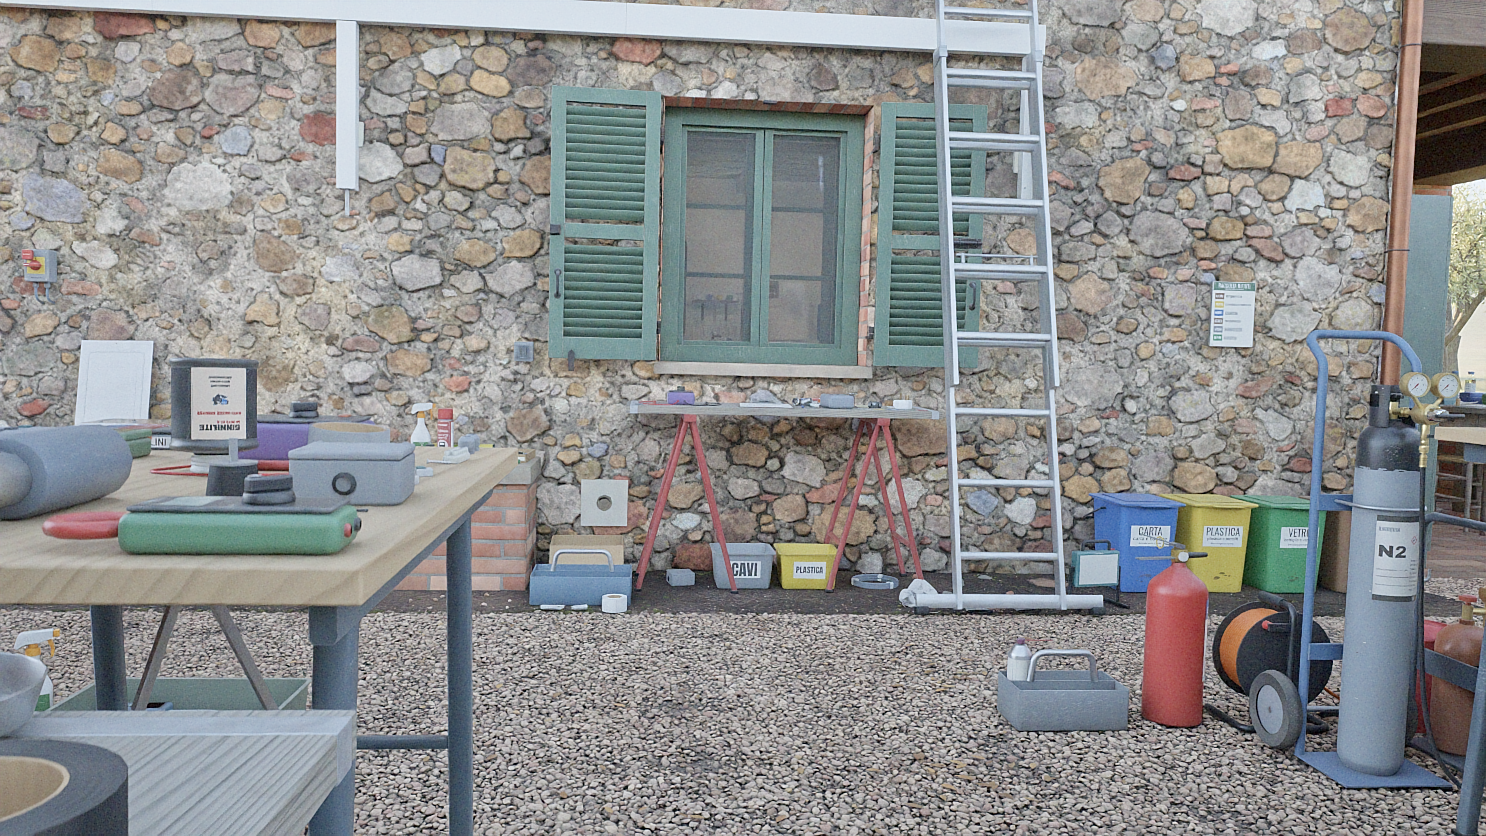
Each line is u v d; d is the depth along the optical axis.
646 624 3.894
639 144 4.597
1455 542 6.174
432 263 4.647
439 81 4.623
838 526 4.882
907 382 4.888
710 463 4.815
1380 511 2.545
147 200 4.553
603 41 4.674
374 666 3.312
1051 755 2.704
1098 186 4.888
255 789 0.544
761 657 3.494
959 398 4.895
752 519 4.847
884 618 4.107
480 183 4.649
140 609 3.931
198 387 1.177
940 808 2.394
